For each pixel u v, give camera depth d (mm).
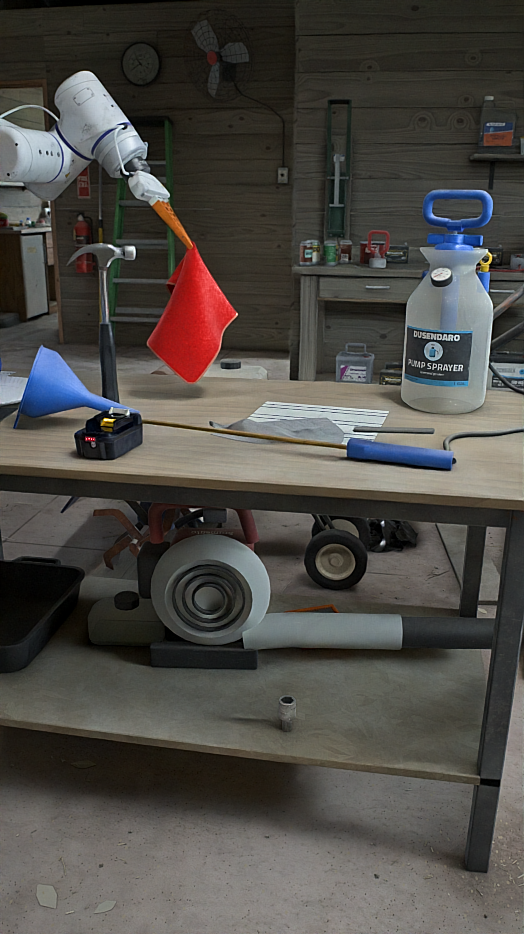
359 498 1158
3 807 1547
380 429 1237
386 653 1706
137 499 1278
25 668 1636
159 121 5777
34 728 1472
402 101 4115
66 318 6528
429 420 1509
